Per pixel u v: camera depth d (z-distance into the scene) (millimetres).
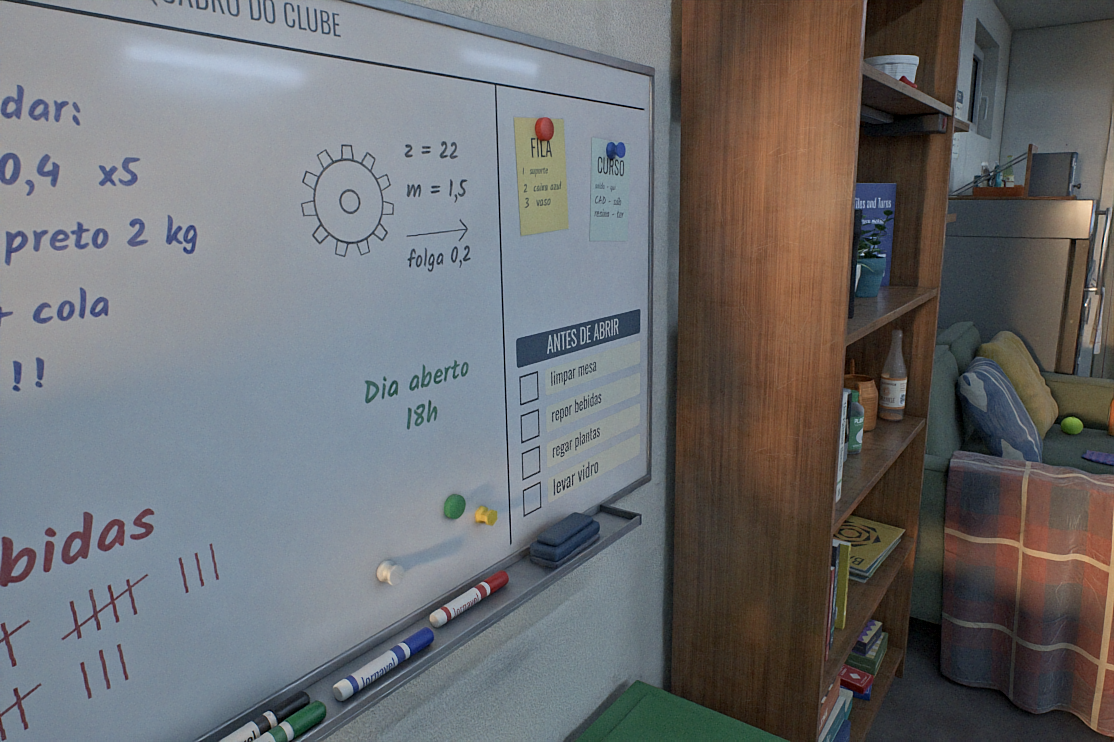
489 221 931
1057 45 4544
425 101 825
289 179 701
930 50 1746
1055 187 2984
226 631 699
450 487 927
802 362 1236
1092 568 1797
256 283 685
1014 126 4746
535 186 995
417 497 883
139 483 619
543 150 1000
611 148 1119
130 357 602
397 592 873
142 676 639
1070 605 1840
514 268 980
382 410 825
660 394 1385
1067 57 4527
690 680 1484
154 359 618
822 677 1331
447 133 857
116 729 626
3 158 520
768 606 1353
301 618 767
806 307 1216
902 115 1718
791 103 1171
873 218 1798
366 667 780
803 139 1170
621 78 1133
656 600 1469
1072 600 1837
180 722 672
